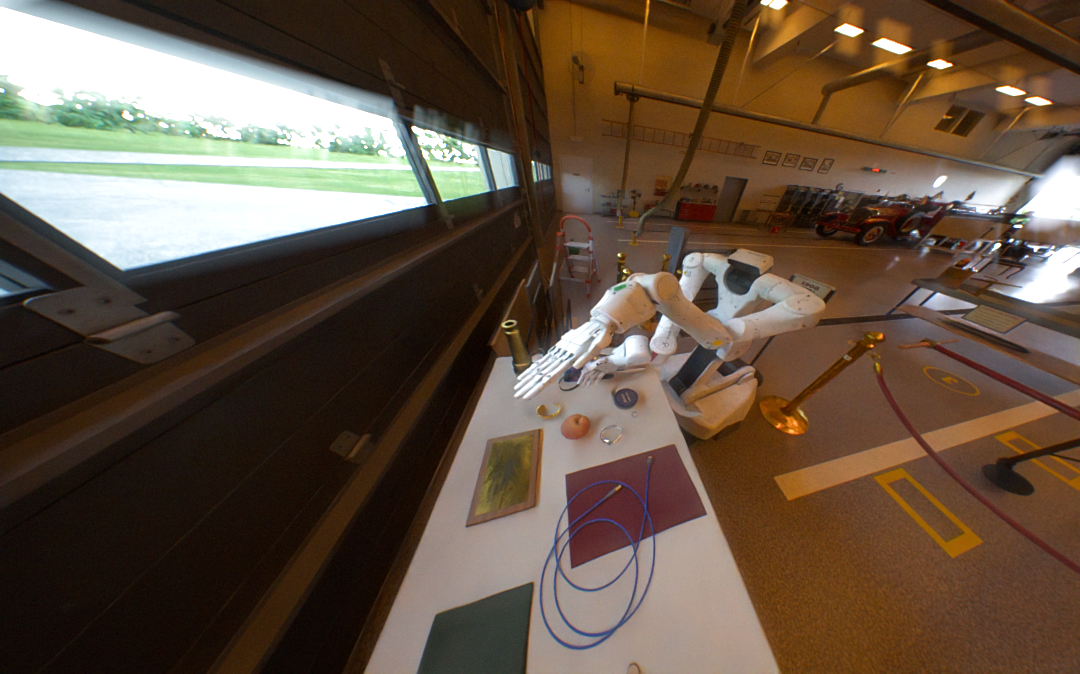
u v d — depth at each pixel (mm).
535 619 395
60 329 303
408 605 395
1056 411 1786
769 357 2042
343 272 670
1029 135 10607
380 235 802
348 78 713
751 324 650
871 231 7601
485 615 391
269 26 538
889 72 5606
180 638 380
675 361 1431
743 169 8733
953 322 2640
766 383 1759
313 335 588
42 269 294
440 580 422
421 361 982
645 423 732
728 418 1143
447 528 482
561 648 373
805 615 799
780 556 924
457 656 357
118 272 343
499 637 374
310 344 580
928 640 777
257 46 508
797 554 934
